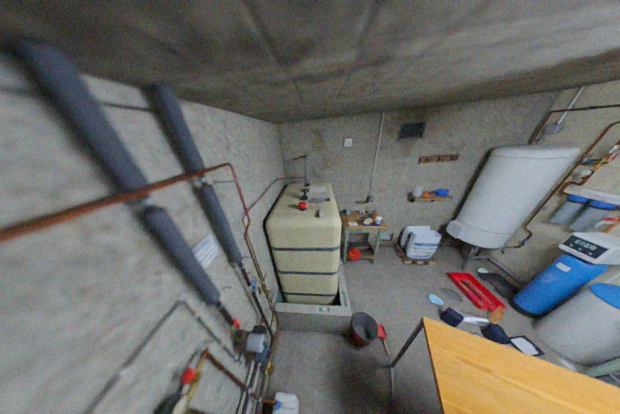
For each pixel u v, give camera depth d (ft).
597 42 1.477
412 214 7.931
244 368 3.134
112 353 1.185
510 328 5.148
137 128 1.406
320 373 4.611
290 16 0.762
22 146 0.854
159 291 1.553
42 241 0.903
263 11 0.715
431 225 8.141
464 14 0.881
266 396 4.301
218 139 2.542
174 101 1.477
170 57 0.996
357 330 5.500
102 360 1.130
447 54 1.391
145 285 1.432
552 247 5.299
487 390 2.159
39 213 0.900
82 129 0.933
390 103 3.985
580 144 4.672
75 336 1.011
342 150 6.650
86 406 1.049
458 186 6.941
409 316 5.755
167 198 1.653
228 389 2.588
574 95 4.754
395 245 8.820
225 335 2.546
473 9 0.848
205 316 2.143
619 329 3.597
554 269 4.625
